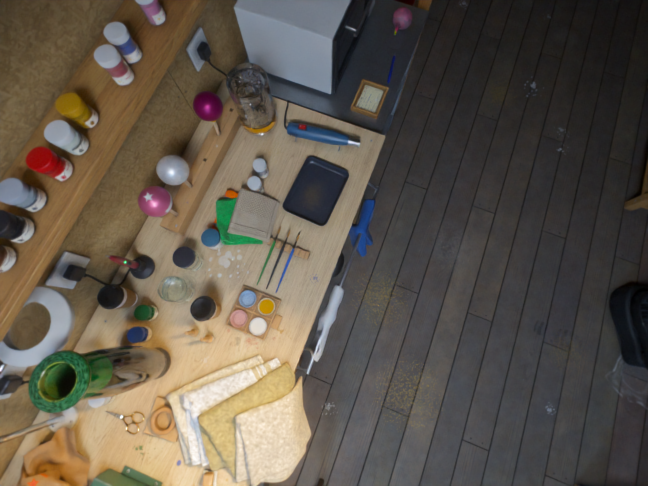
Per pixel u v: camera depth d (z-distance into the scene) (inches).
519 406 67.96
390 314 72.27
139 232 41.37
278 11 40.07
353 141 42.83
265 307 38.60
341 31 39.67
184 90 40.03
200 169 41.54
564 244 76.59
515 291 73.67
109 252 37.84
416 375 69.26
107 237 36.69
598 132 83.53
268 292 39.66
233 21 44.44
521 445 66.22
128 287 39.70
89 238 34.31
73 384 26.73
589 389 68.87
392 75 50.05
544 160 81.54
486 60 88.57
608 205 78.79
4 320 21.98
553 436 66.69
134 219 39.84
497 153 81.91
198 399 35.21
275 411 34.57
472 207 78.42
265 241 41.19
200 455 34.29
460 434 66.61
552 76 87.47
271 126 42.58
